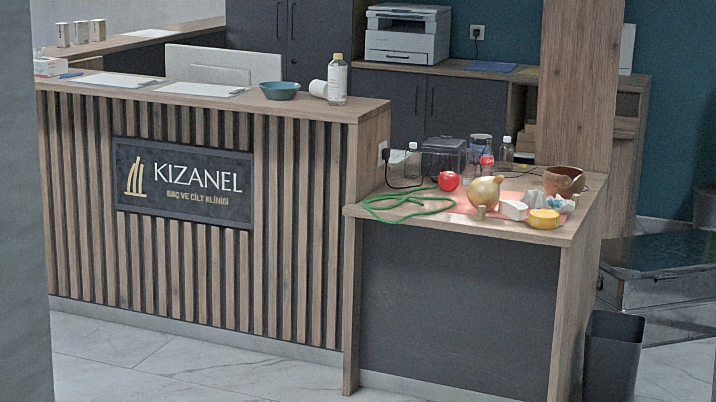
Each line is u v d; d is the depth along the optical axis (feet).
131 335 13.296
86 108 12.745
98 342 13.054
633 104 17.842
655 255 13.626
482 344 11.268
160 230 12.809
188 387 11.908
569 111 12.639
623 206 16.101
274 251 12.255
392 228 11.310
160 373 12.243
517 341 11.099
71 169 13.100
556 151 12.914
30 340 1.038
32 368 1.048
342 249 11.977
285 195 11.993
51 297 13.976
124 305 13.345
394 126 18.100
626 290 12.993
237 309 12.770
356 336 11.737
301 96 11.861
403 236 11.285
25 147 0.991
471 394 11.551
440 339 11.449
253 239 12.407
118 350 12.838
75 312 13.884
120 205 12.933
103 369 12.302
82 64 14.699
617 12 11.935
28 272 1.021
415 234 11.223
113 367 12.363
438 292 11.304
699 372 12.721
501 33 18.459
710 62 17.242
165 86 12.175
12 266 0.996
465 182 12.038
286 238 12.143
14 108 0.968
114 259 13.246
